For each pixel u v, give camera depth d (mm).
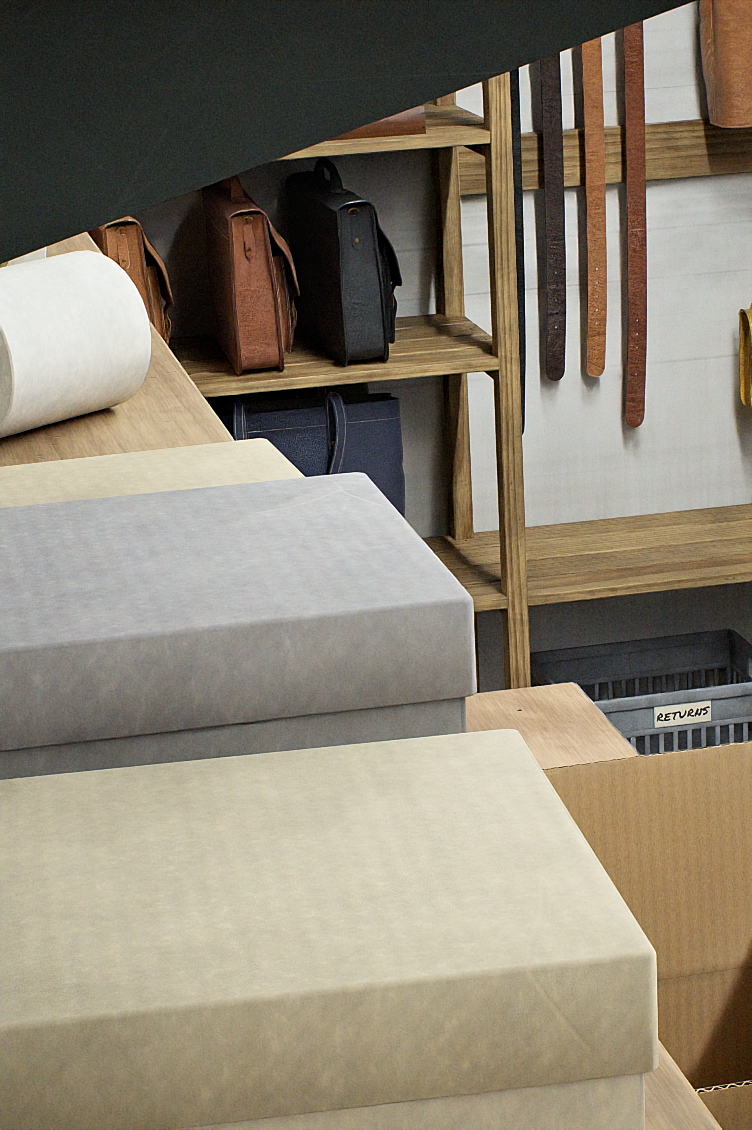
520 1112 624
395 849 681
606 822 1692
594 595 4588
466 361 4432
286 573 813
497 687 5050
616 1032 619
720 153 4837
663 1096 725
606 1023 618
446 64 532
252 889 661
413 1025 610
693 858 1710
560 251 4787
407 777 728
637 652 5014
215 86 524
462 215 4795
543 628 5038
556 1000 614
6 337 1434
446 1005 610
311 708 779
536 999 613
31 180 521
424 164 4756
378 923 638
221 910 649
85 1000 605
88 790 731
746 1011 1741
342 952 623
